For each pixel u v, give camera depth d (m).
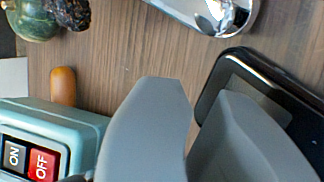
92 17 0.325
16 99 0.336
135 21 0.280
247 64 0.194
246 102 0.133
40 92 0.445
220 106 0.136
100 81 0.336
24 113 0.294
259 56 0.201
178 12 0.179
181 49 0.249
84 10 0.229
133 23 0.283
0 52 1.942
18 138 0.297
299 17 0.182
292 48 0.188
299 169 0.103
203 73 0.238
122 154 0.090
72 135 0.266
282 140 0.115
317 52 0.179
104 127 0.295
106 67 0.324
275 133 0.118
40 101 0.347
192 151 0.165
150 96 0.118
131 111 0.107
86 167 0.279
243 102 0.132
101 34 0.319
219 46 0.224
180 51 0.250
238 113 0.123
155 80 0.129
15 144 0.284
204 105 0.223
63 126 0.274
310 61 0.182
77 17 0.224
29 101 0.338
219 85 0.211
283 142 0.114
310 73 0.184
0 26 1.889
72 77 0.358
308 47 0.182
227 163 0.122
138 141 0.095
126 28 0.291
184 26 0.243
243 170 0.114
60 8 0.219
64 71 0.353
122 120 0.102
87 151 0.275
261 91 0.190
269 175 0.101
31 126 0.281
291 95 0.178
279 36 0.192
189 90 0.251
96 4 0.316
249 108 0.129
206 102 0.221
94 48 0.333
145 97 0.117
